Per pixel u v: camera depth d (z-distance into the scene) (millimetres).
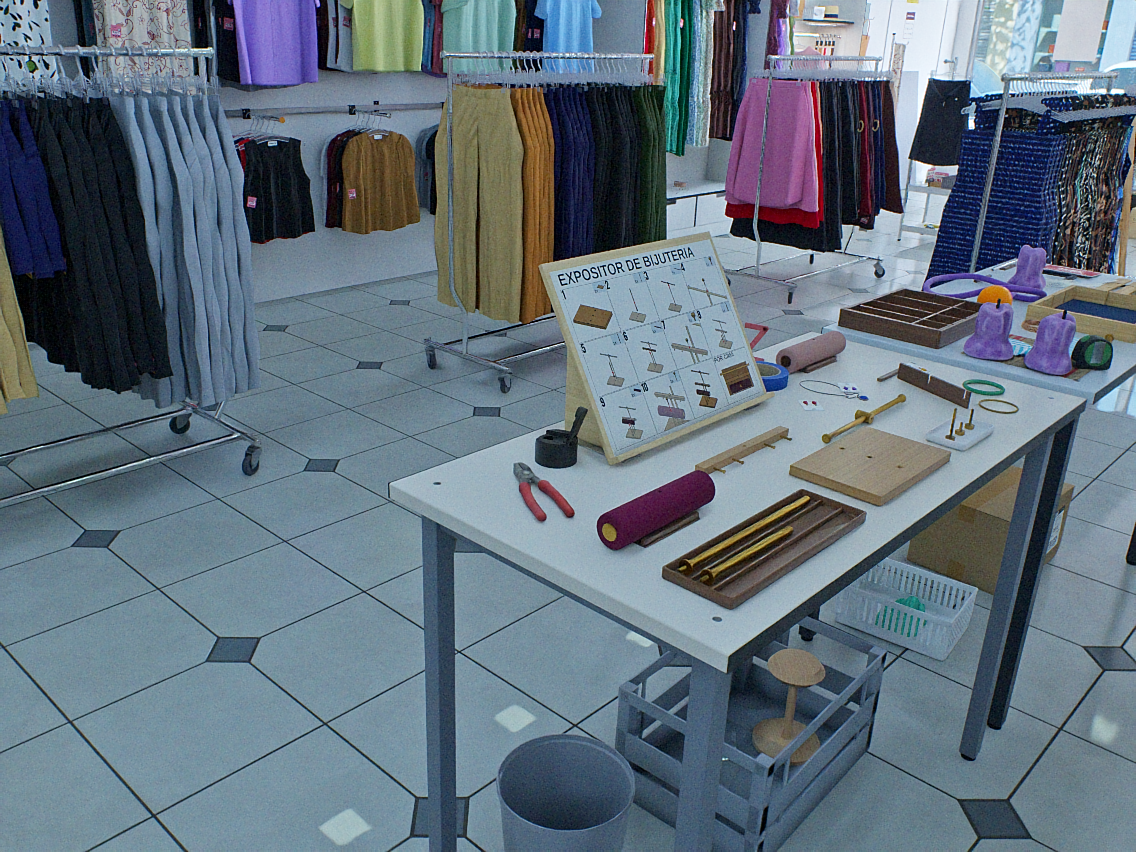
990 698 2129
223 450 3624
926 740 2247
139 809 1973
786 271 6714
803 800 1964
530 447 1579
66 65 4480
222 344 3219
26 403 3994
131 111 2858
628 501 1409
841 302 5970
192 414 3943
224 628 2568
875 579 2912
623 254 1637
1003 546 2788
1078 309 2506
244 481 3388
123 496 3252
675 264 1720
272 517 3149
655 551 1275
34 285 3088
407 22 5316
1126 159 4342
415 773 2094
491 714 2282
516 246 4069
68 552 2903
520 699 2337
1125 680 2486
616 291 1604
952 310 2352
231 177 3101
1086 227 4066
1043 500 2076
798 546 1292
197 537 3012
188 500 3240
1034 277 2687
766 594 1186
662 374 1632
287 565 2875
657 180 4655
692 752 1190
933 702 2378
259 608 2660
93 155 2871
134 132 2862
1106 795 2101
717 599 1158
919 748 2221
